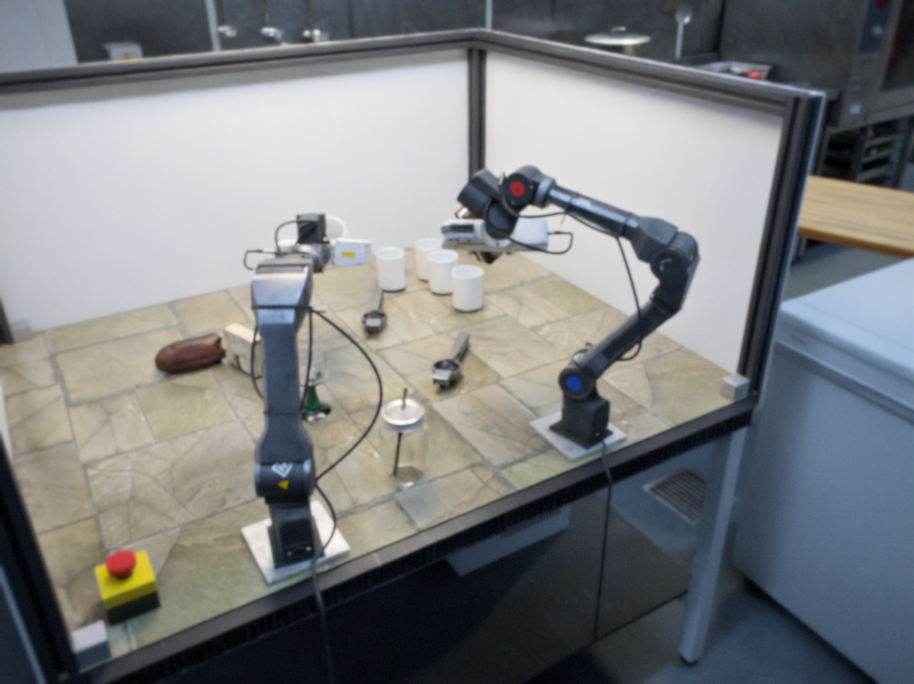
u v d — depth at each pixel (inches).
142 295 77.29
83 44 104.38
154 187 73.73
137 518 50.48
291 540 45.30
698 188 63.19
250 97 74.89
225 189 77.23
